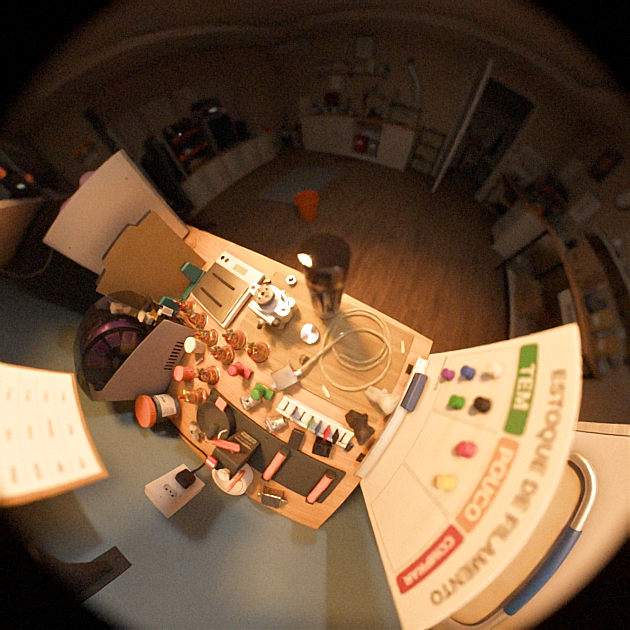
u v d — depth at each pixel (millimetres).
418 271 1321
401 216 1578
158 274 319
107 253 177
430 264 1347
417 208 1646
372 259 1369
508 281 1132
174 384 342
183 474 166
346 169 2008
